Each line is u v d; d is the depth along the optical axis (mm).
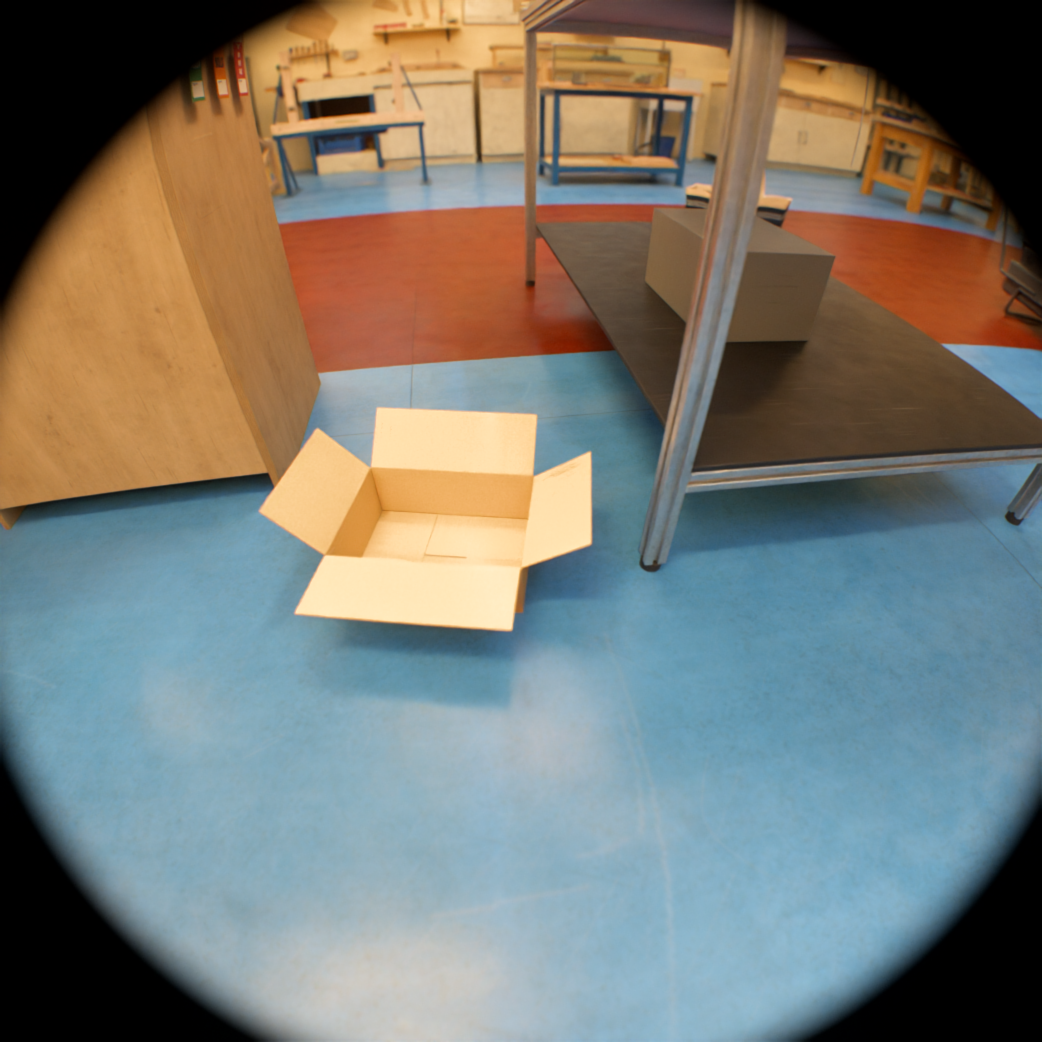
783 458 748
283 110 4796
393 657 764
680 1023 441
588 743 669
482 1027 442
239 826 580
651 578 879
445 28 4450
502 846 576
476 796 618
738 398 878
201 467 963
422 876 550
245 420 912
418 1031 437
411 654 768
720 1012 445
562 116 4758
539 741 671
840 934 491
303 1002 448
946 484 1080
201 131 699
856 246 2729
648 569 886
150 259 691
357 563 751
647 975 477
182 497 1040
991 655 749
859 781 619
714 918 515
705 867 555
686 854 566
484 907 528
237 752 649
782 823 587
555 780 633
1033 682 706
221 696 709
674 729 682
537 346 1566
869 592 853
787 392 898
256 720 684
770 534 959
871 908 507
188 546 933
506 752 660
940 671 733
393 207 3257
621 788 625
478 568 744
